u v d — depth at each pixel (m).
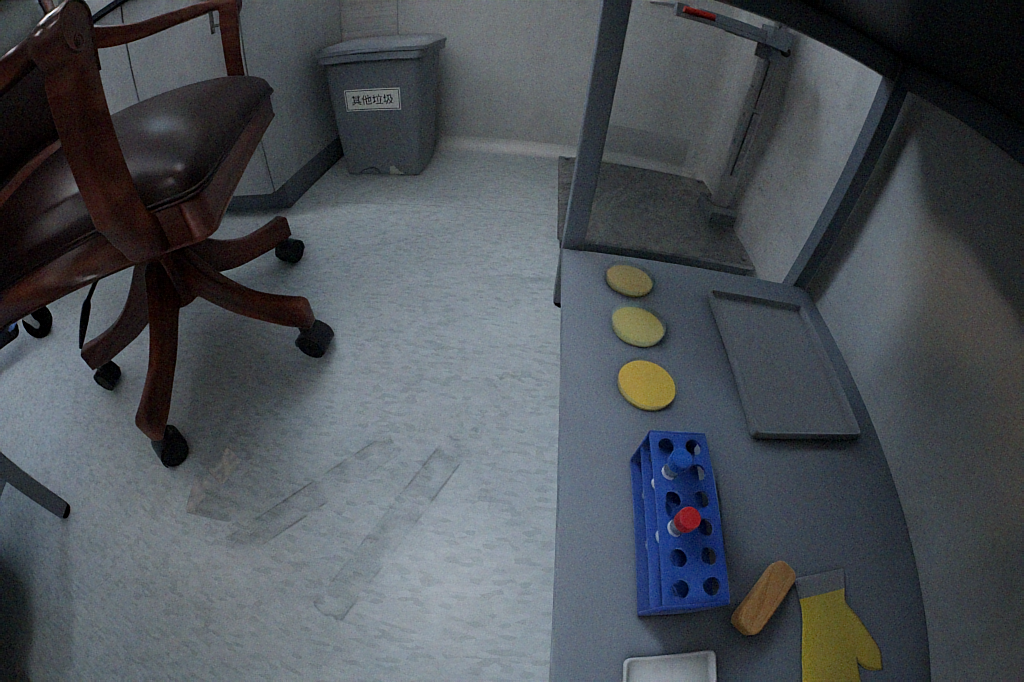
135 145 0.273
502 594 0.486
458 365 0.742
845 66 0.563
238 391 0.645
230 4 0.450
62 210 0.226
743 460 0.478
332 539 0.505
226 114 0.389
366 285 0.867
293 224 1.021
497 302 0.864
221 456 0.555
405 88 0.997
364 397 0.674
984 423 0.312
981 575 0.245
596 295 0.664
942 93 0.303
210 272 0.579
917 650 0.271
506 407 0.692
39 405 0.499
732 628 0.334
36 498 0.305
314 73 0.995
